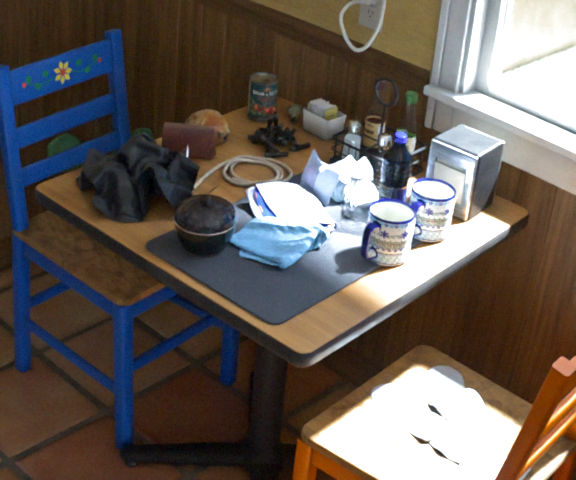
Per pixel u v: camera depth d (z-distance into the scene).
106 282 2.418
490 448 2.014
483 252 2.123
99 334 3.011
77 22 3.072
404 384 2.182
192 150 2.312
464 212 2.169
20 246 2.600
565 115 2.220
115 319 2.405
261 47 2.743
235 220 1.964
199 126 2.297
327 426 2.051
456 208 2.179
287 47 2.677
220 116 2.414
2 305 3.087
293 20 2.627
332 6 2.529
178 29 2.958
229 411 2.769
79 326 3.033
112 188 2.101
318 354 1.777
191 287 1.899
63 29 3.044
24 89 2.491
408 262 2.026
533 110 2.273
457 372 2.224
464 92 2.340
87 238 2.575
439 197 2.128
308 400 2.840
